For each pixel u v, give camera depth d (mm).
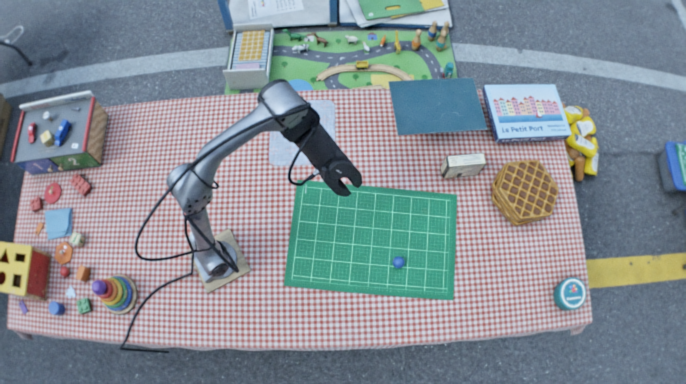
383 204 1277
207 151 731
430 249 1238
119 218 1261
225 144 745
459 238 1251
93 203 1275
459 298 1199
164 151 1329
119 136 1347
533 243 1247
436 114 1227
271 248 1239
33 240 1234
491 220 1268
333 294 1201
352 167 952
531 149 1340
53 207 1270
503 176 1231
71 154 1203
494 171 1315
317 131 858
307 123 827
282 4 2378
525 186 1231
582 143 1979
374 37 2351
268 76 2193
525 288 1206
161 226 1255
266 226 1258
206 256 1071
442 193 1289
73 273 1205
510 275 1218
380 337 1166
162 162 1318
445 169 1262
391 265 1224
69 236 1241
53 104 1245
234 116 1366
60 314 1150
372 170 1312
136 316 1172
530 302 1193
